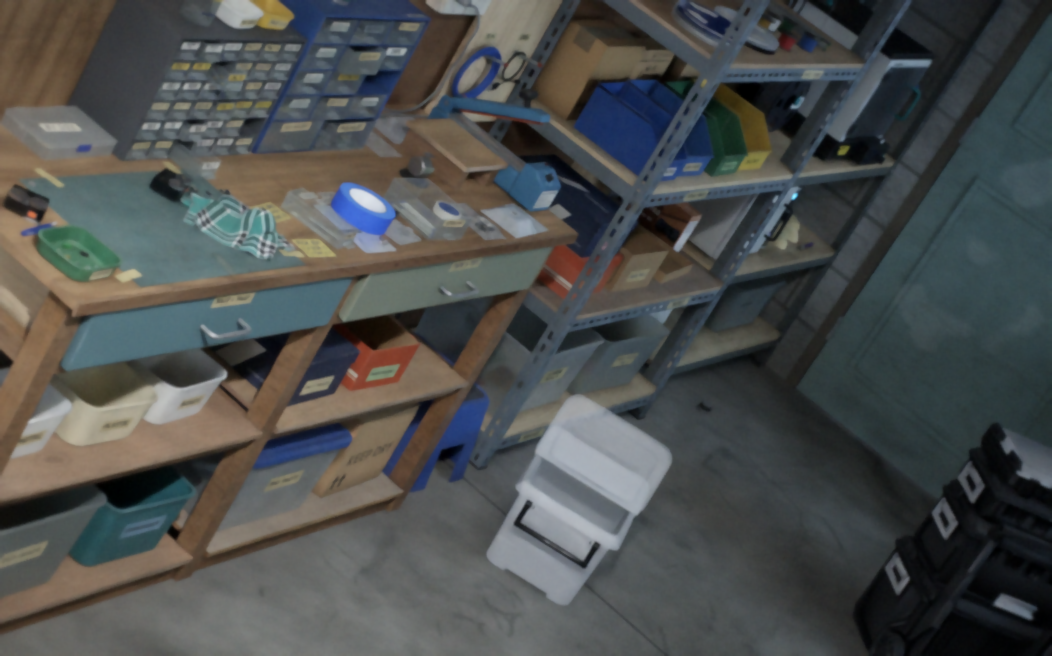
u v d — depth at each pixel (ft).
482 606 15.194
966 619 17.303
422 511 15.913
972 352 20.967
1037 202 20.479
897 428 21.449
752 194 19.002
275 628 13.685
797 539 18.882
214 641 13.243
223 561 14.013
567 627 15.549
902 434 21.430
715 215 19.205
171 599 13.390
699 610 16.811
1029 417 20.732
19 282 10.909
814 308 21.763
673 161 16.188
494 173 14.618
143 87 11.887
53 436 11.894
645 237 17.756
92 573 12.810
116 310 10.718
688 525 18.005
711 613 16.871
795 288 21.851
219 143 12.700
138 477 13.408
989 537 16.783
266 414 13.059
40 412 11.753
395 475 15.572
